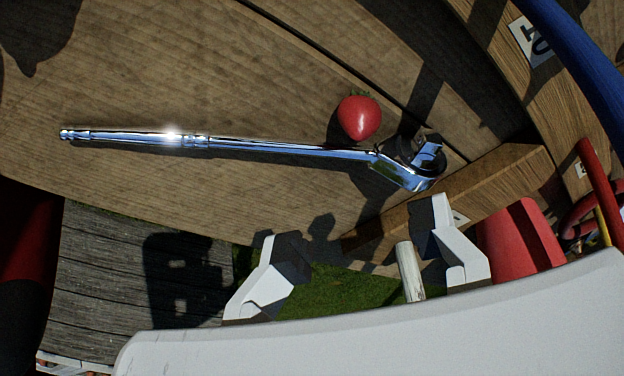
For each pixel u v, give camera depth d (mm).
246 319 140
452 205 299
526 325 81
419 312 101
